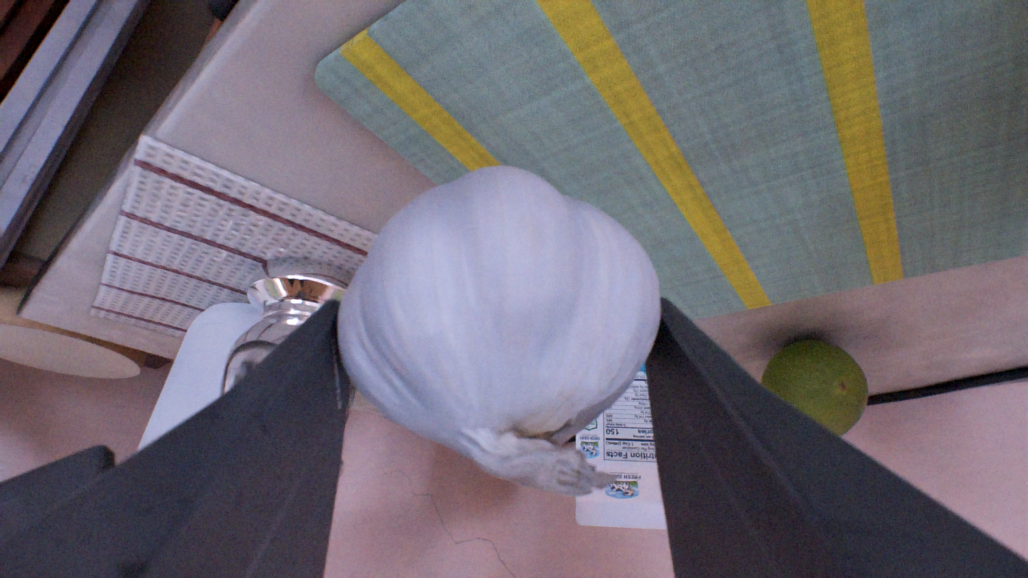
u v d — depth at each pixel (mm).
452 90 182
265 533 64
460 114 191
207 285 331
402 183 234
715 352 76
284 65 182
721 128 190
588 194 227
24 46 578
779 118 185
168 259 304
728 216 235
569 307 72
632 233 251
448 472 774
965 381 398
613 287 76
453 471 768
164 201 254
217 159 227
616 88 178
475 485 730
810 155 200
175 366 325
